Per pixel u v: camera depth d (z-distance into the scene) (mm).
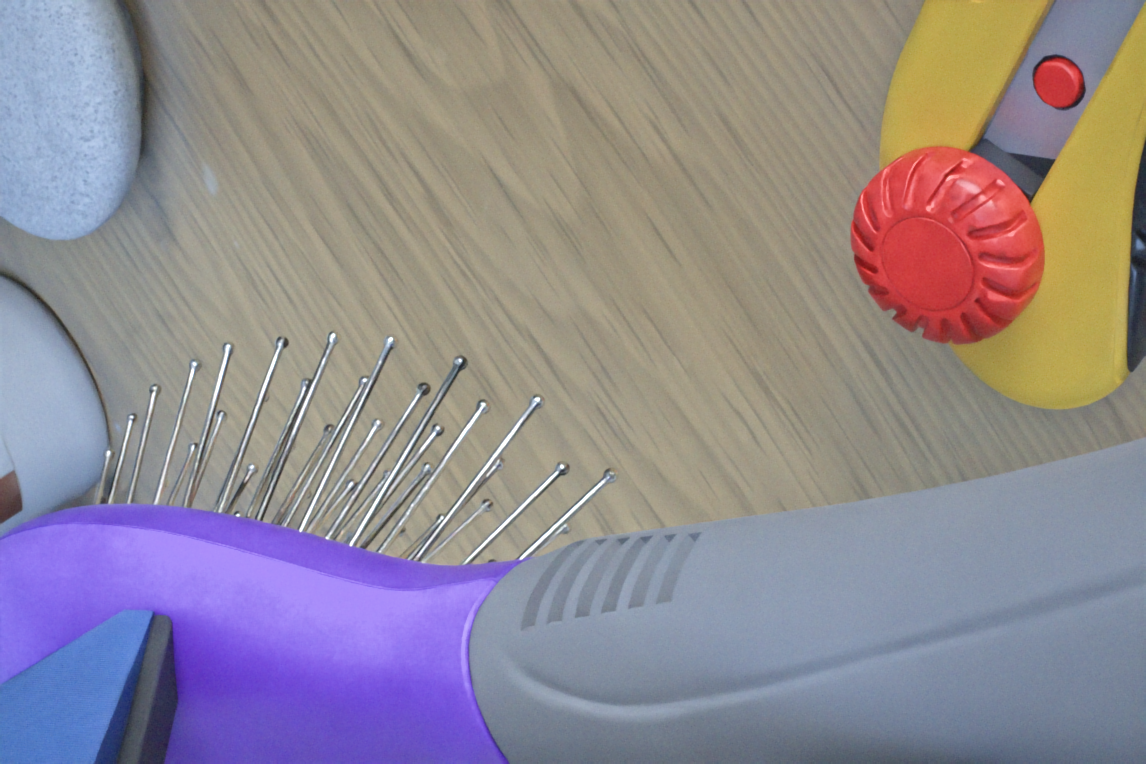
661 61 241
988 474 239
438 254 294
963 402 236
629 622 132
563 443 297
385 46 277
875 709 117
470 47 265
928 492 121
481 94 268
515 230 278
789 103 231
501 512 318
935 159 191
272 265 327
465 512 326
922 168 193
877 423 248
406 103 280
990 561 109
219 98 313
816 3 220
